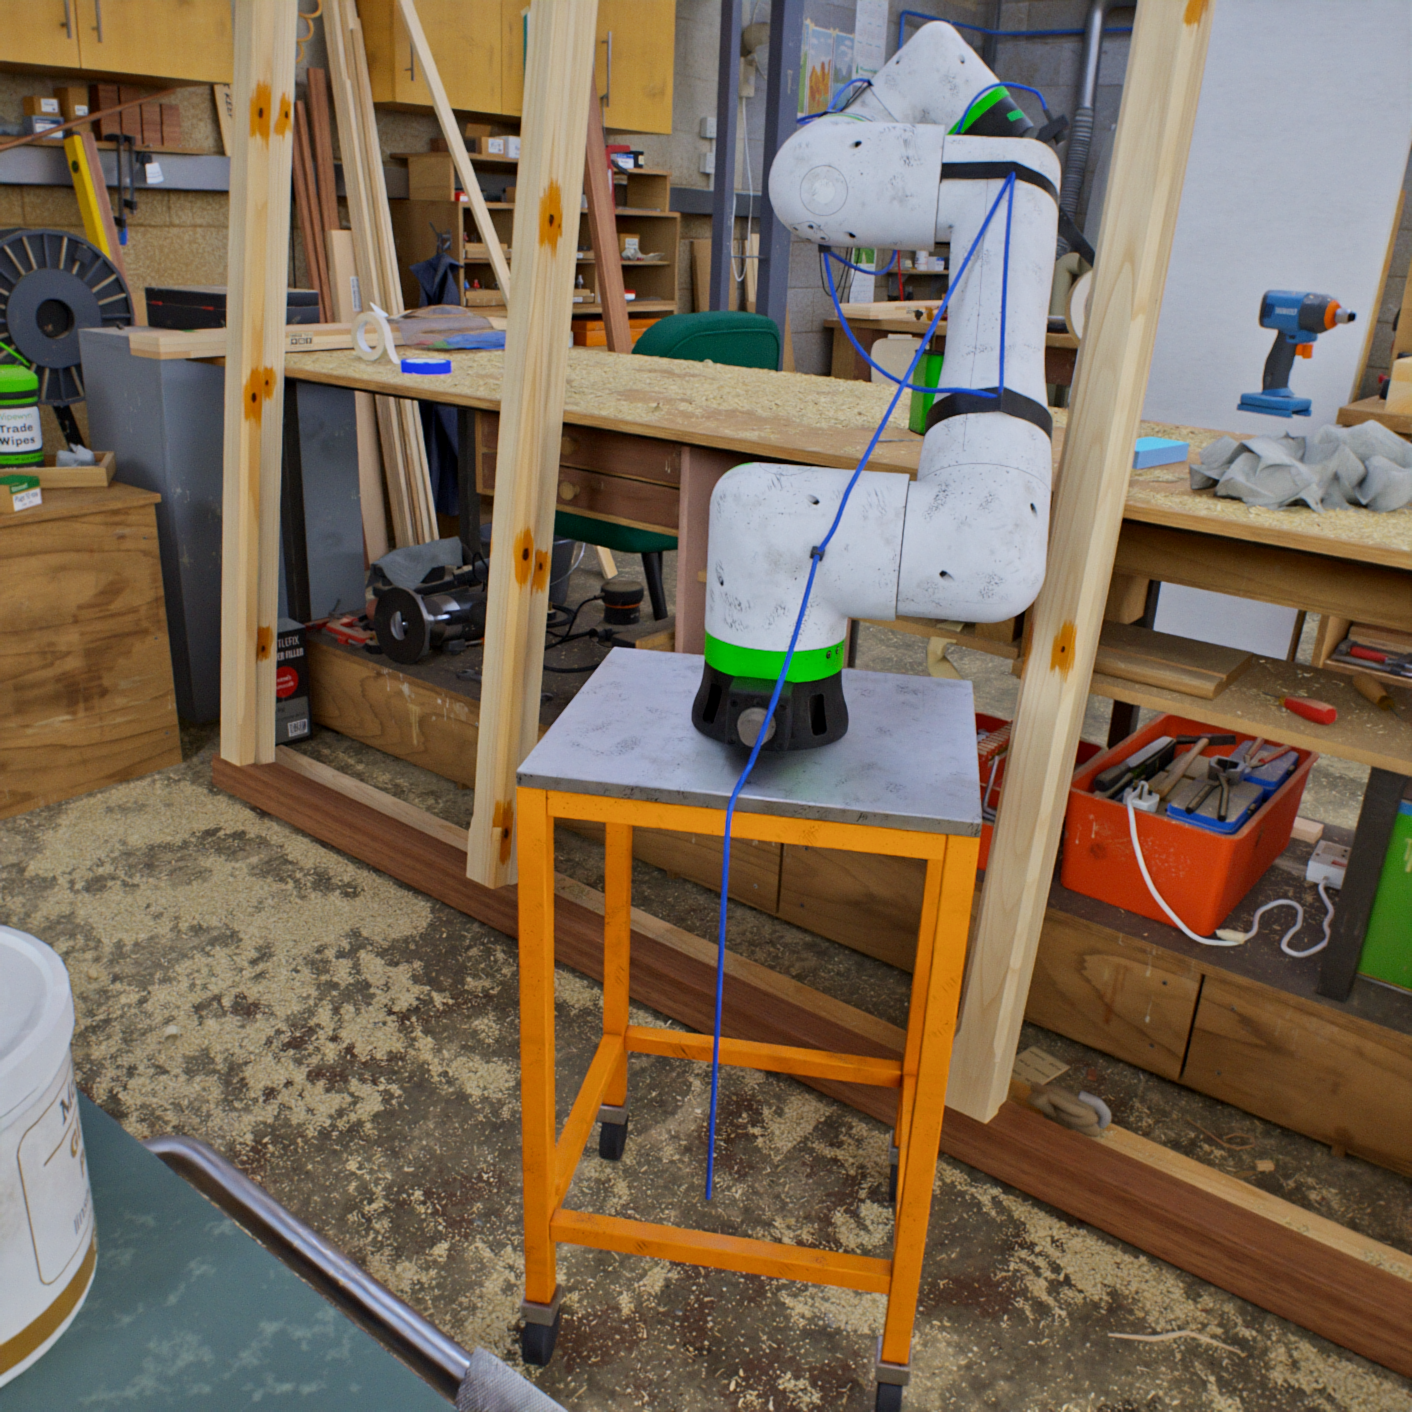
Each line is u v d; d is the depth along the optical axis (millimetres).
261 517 2541
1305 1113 1735
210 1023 1922
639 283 5313
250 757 2650
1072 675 1509
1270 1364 1405
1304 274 3295
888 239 1295
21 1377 350
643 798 1112
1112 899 1898
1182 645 1858
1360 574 1802
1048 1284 1510
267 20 2268
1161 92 1341
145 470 2889
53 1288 357
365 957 2114
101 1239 401
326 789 2595
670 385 2429
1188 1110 1829
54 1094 349
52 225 3563
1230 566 1914
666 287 5232
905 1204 1214
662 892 2375
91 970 2020
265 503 2541
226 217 3976
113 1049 1854
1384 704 1694
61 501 2517
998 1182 1675
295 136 3973
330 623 2924
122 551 2593
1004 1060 1659
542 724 2496
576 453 2343
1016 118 1587
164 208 3810
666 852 2388
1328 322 1923
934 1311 1466
